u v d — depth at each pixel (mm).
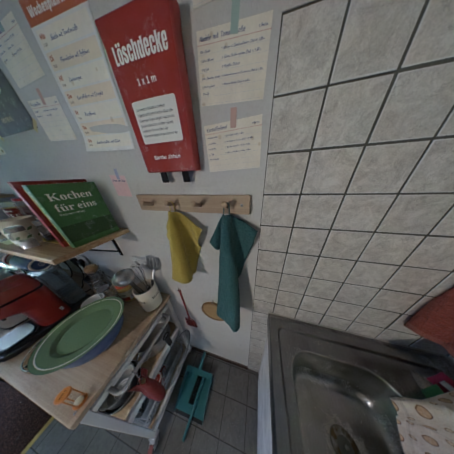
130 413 574
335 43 206
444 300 332
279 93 247
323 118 247
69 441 781
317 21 201
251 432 781
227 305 479
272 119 266
